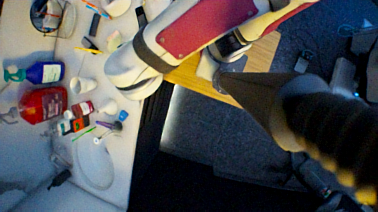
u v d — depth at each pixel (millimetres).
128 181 747
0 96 356
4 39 311
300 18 1327
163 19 108
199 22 103
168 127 1683
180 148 1731
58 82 648
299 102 76
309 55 1343
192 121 1651
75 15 556
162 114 1292
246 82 155
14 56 384
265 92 98
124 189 764
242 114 1602
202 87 657
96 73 625
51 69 538
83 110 583
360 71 848
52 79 566
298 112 69
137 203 902
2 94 364
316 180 1524
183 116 1645
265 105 93
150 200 968
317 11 1283
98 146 908
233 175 1752
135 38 125
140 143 868
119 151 706
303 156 1673
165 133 1701
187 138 1698
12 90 415
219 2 89
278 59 1450
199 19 101
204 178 1407
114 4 483
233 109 1596
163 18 108
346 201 1525
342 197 1628
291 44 1403
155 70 143
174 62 139
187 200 1077
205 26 106
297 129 70
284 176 1750
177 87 1580
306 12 1303
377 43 648
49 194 631
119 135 685
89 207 709
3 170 381
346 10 1222
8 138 418
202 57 454
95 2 550
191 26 106
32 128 573
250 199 1401
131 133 678
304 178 1695
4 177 383
